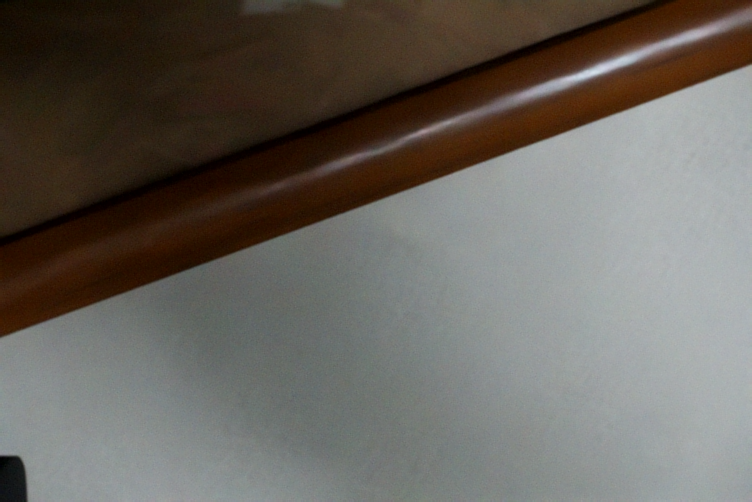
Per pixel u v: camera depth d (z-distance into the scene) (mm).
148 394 372
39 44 291
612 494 449
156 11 292
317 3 300
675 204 375
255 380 379
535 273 378
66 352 356
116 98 303
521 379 404
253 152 318
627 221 374
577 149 354
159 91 305
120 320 354
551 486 438
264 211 319
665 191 371
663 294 396
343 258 359
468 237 364
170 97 306
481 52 319
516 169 354
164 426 381
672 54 319
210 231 319
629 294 392
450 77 319
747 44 322
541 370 403
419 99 317
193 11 295
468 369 396
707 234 385
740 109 359
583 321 395
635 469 443
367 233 355
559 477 437
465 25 313
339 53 310
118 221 316
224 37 300
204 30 298
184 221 317
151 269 321
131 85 302
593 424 424
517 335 392
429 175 324
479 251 368
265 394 383
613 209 370
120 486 392
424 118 317
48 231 316
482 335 389
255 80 309
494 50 319
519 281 379
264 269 355
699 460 448
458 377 397
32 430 370
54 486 386
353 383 388
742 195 379
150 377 369
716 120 360
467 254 368
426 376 394
